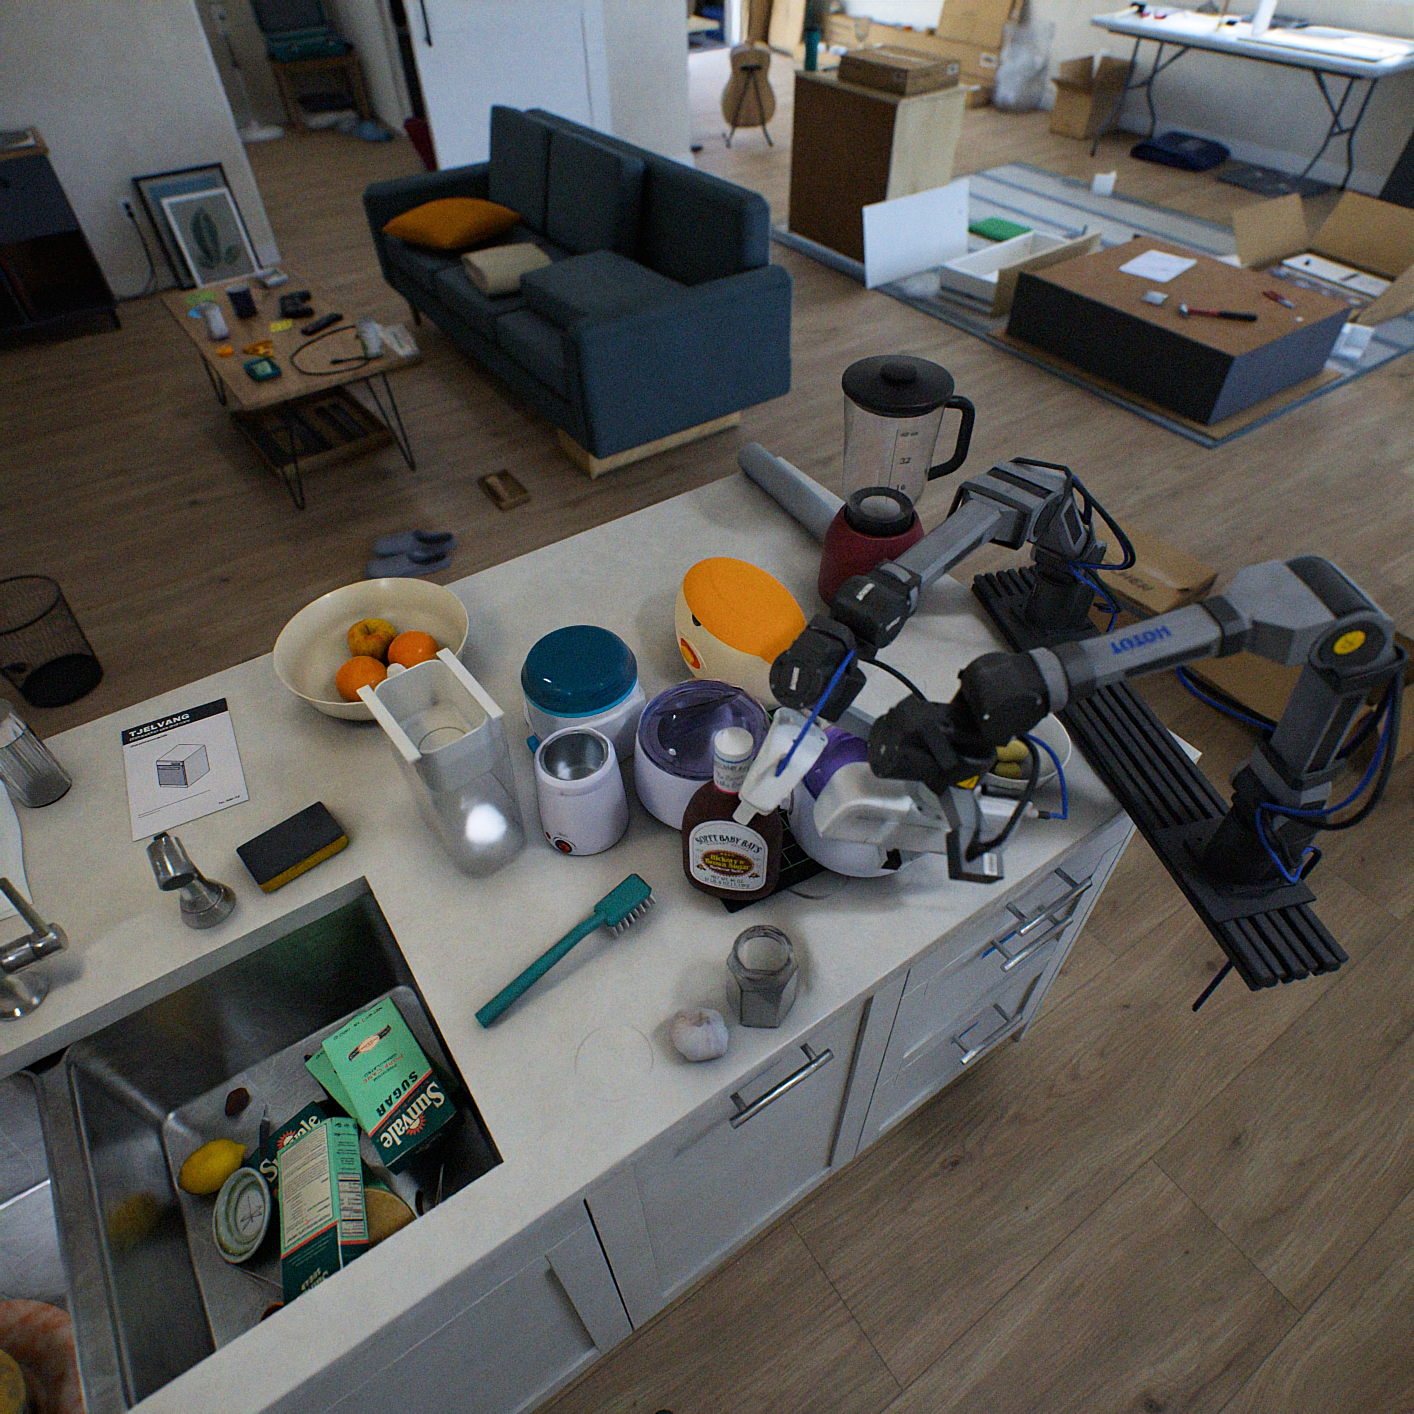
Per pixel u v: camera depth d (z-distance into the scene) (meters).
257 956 1.083
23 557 3.113
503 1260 0.922
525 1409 1.346
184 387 3.974
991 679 0.759
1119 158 6.079
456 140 5.086
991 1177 1.697
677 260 3.448
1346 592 0.732
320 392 3.866
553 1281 1.082
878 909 1.058
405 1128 1.009
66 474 3.485
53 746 1.258
